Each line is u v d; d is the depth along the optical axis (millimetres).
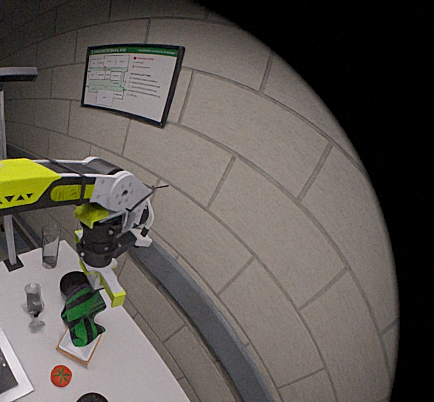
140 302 925
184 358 775
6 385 483
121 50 245
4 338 562
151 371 546
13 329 594
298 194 164
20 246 2040
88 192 183
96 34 229
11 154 1349
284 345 329
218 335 549
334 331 162
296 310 276
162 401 501
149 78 281
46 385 518
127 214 271
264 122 132
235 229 381
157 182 543
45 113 780
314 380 227
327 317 181
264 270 343
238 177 293
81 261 360
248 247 367
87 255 320
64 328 604
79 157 797
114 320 627
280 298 317
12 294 656
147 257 732
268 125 129
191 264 583
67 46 346
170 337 822
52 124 798
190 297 615
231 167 296
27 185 143
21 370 520
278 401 359
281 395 348
